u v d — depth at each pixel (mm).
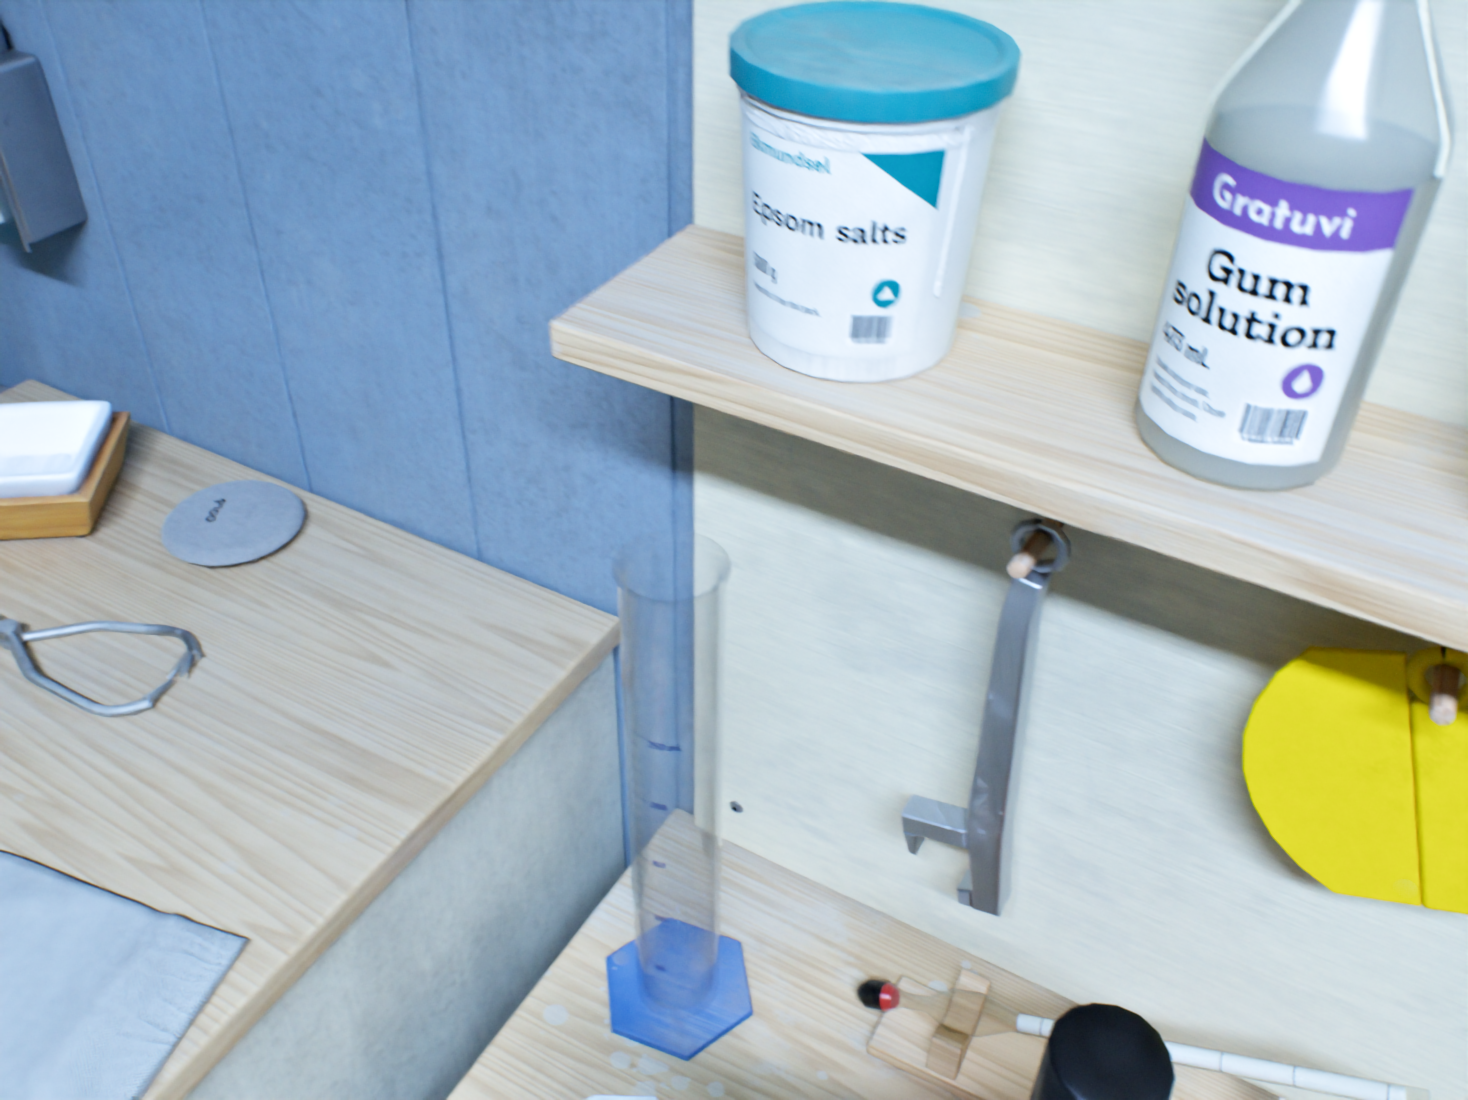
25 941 565
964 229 430
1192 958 643
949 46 419
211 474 848
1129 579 541
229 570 771
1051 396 448
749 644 682
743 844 783
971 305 499
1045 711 604
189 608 744
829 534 612
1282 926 602
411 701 689
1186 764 579
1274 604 513
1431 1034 592
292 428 813
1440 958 566
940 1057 659
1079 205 465
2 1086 513
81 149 767
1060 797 629
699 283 509
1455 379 433
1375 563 378
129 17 685
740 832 778
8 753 654
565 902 821
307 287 731
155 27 679
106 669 703
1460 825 482
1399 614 375
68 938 566
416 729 673
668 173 568
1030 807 643
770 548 636
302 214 700
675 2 520
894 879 728
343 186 673
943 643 613
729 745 737
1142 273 467
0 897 579
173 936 565
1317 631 510
